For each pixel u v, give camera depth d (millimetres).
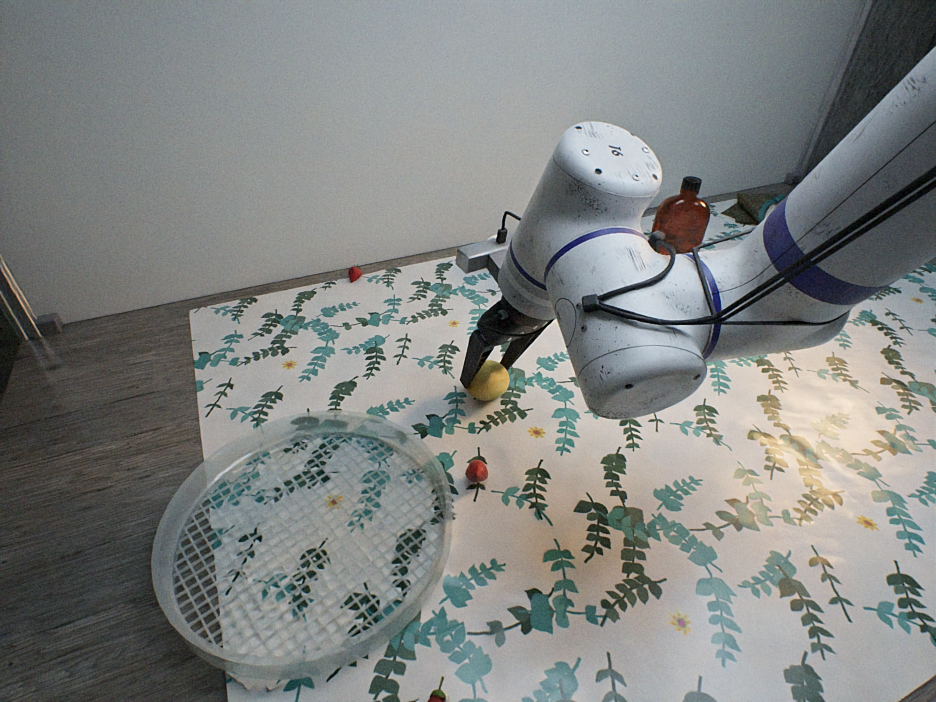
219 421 755
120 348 886
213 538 609
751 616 547
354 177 1007
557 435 743
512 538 615
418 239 1141
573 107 1118
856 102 1696
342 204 1027
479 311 986
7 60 719
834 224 357
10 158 778
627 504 654
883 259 352
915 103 297
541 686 494
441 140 1038
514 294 584
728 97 1278
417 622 538
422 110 990
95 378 825
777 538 619
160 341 902
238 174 920
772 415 777
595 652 518
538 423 760
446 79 977
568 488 672
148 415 764
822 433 752
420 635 528
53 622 534
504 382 770
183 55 795
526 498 658
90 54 751
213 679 495
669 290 432
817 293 398
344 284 1055
